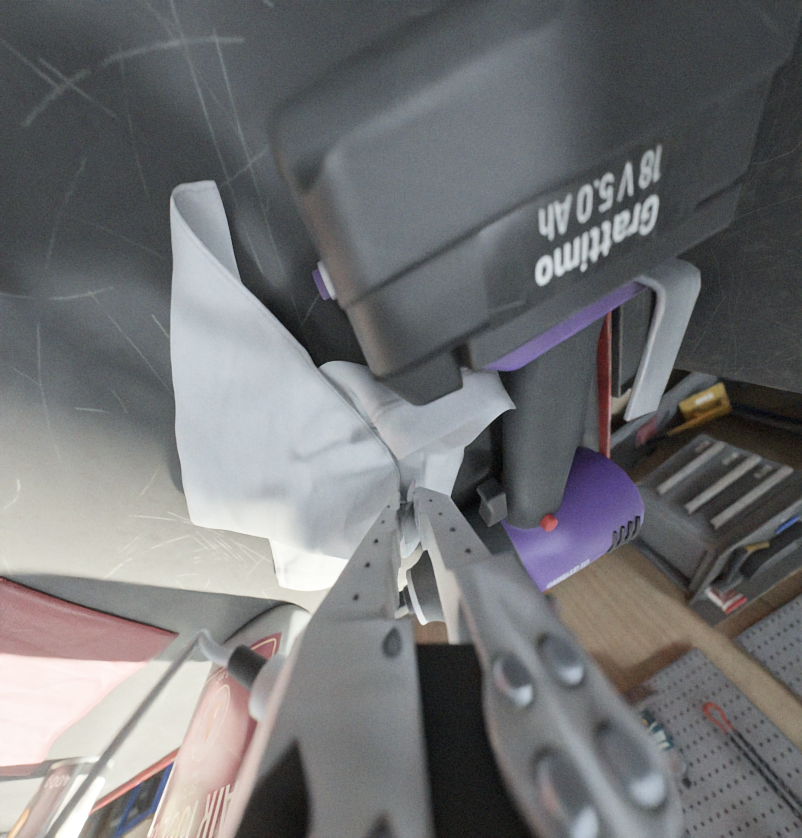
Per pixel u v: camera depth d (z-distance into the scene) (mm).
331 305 109
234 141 79
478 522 160
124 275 87
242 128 78
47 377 94
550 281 53
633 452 1619
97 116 69
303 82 77
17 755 210
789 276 117
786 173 103
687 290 64
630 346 204
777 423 1324
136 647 179
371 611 54
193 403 97
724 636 1048
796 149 97
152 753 275
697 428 1643
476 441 169
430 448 144
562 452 114
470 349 57
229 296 84
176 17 64
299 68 75
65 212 76
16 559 125
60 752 227
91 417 104
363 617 53
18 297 81
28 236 76
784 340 129
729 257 134
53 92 64
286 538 136
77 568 137
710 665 1006
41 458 106
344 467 141
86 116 68
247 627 193
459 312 51
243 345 95
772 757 796
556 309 57
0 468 104
